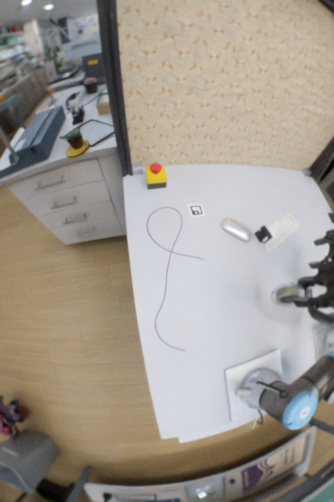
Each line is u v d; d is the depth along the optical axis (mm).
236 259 513
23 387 884
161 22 157
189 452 762
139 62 263
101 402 934
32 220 1467
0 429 388
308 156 607
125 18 135
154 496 380
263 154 619
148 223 547
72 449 693
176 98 383
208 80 326
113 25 138
